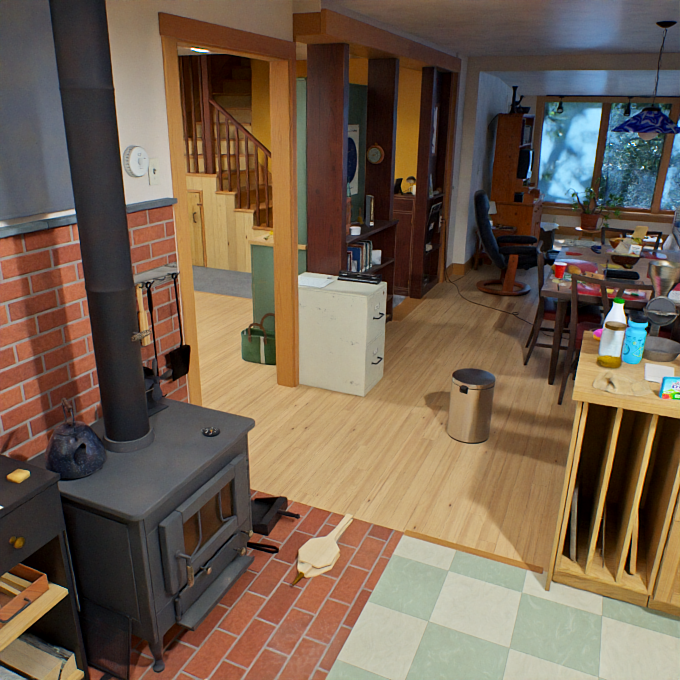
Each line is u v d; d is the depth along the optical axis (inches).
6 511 61.97
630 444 105.32
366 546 106.58
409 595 95.66
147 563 74.20
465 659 84.29
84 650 77.45
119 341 77.94
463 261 288.19
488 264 311.54
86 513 75.02
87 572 79.42
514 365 185.30
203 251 303.01
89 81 67.12
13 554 63.86
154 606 77.01
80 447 75.19
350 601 94.37
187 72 310.43
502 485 124.71
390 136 197.71
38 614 69.44
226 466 87.26
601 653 85.29
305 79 160.42
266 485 123.85
